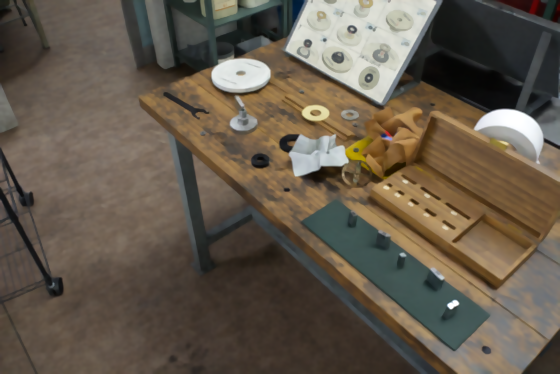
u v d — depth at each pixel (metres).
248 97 1.443
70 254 2.065
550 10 2.923
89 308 1.869
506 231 1.021
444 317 0.889
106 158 2.531
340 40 1.490
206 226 2.172
